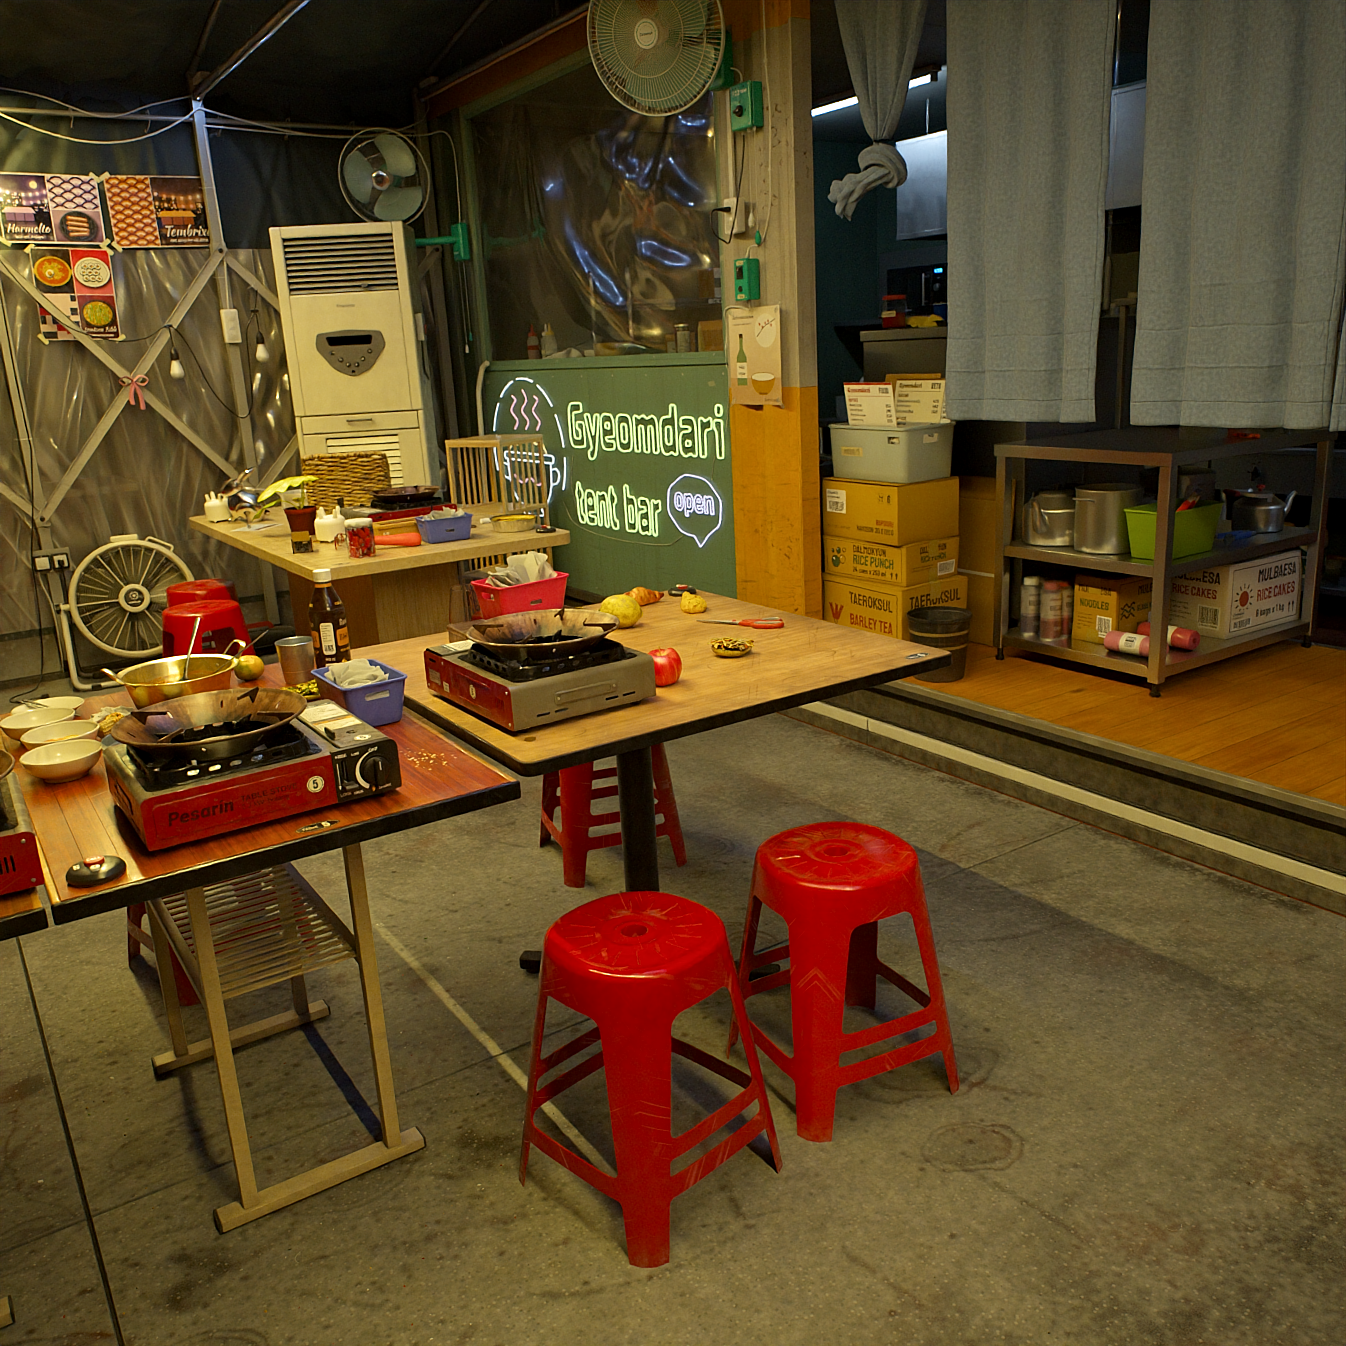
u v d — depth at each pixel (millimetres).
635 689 2055
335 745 1737
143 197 5436
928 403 4039
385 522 4225
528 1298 1768
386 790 1757
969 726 3688
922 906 2110
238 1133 1916
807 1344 1660
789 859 2139
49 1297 1821
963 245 3474
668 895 2020
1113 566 3597
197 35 5083
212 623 4614
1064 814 3394
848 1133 2094
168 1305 1793
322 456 4902
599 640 2045
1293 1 2579
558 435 5552
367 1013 2014
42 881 1496
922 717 3859
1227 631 3807
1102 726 3342
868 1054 2320
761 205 3987
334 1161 2056
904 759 3910
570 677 1976
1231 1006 2413
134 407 6849
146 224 5467
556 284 6550
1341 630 5178
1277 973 2524
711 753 4070
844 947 2031
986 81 3318
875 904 2037
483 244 5964
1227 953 2614
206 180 5494
